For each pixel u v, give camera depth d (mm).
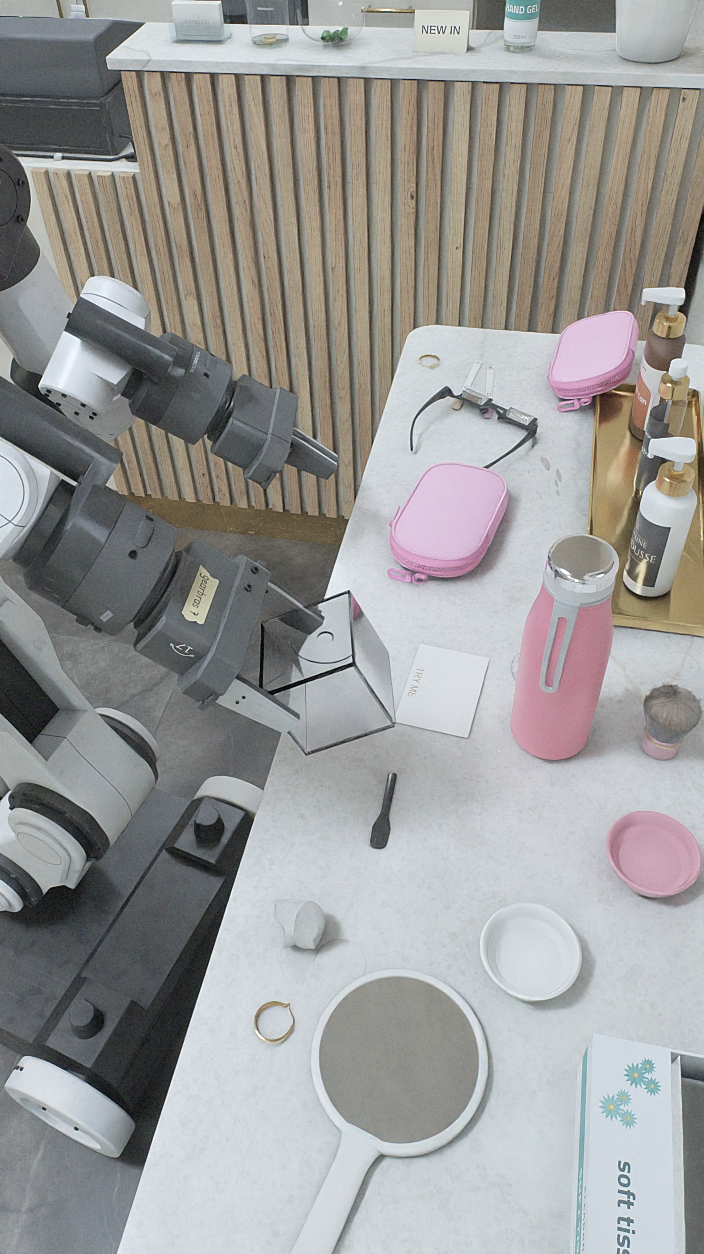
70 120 1807
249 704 669
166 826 1645
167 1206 614
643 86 1493
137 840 1628
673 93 1510
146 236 1874
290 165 1701
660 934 728
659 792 815
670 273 1707
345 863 779
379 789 827
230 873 1558
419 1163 626
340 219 1754
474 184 1676
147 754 1227
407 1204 611
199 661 650
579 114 1544
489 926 717
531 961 713
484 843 787
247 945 734
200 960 1510
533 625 748
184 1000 1496
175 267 1915
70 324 825
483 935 711
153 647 649
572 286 1755
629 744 851
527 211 1673
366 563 1025
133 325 846
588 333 1251
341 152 1674
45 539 610
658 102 1508
